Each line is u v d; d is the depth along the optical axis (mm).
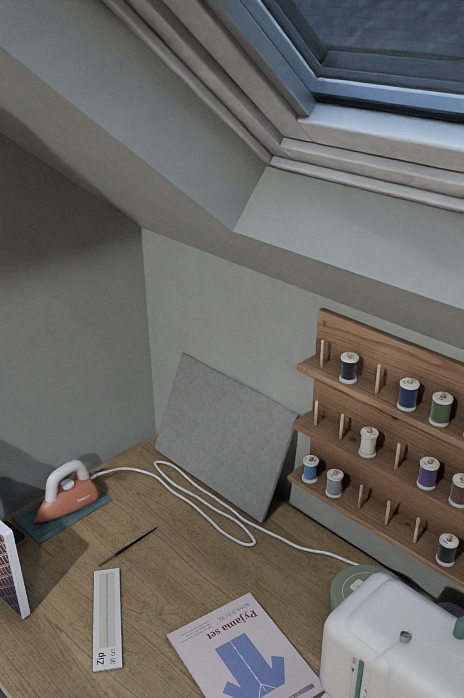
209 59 780
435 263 785
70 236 1325
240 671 1041
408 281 797
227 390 1385
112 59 745
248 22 704
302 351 1218
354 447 1137
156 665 1058
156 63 787
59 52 700
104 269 1411
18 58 672
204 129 872
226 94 828
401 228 824
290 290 1186
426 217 810
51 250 1306
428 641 763
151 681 1035
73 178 1245
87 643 1093
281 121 858
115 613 1138
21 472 1443
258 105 845
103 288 1426
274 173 964
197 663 1053
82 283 1384
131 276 1469
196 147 873
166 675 1043
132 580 1204
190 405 1453
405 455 1109
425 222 809
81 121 788
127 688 1025
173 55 782
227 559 1245
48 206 1268
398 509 1164
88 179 1170
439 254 786
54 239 1302
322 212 897
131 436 1643
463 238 776
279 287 1203
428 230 803
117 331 1495
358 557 1247
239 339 1335
